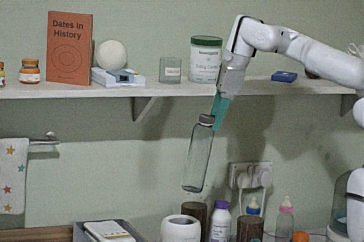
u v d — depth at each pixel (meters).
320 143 3.257
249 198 3.204
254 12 3.049
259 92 2.895
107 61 2.807
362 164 3.343
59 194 2.949
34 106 2.853
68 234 2.954
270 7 3.066
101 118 2.941
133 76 2.779
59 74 2.760
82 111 2.913
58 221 2.968
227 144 3.125
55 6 2.805
